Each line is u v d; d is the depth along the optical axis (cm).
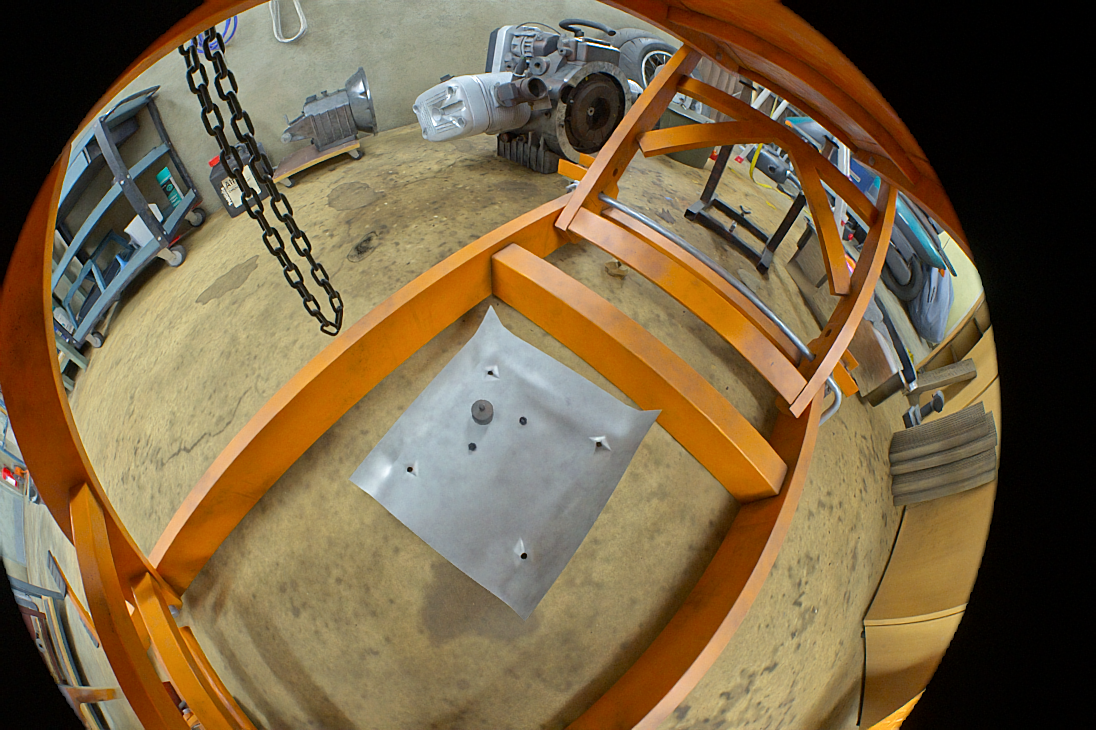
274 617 33.5
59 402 6.2
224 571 35.4
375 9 35.3
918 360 54.0
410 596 35.7
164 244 56.0
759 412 44.0
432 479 41.1
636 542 37.6
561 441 42.7
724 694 26.9
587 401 43.5
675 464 41.3
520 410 44.5
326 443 43.5
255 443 32.8
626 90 46.9
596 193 45.0
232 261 64.5
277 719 26.2
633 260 43.4
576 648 32.7
